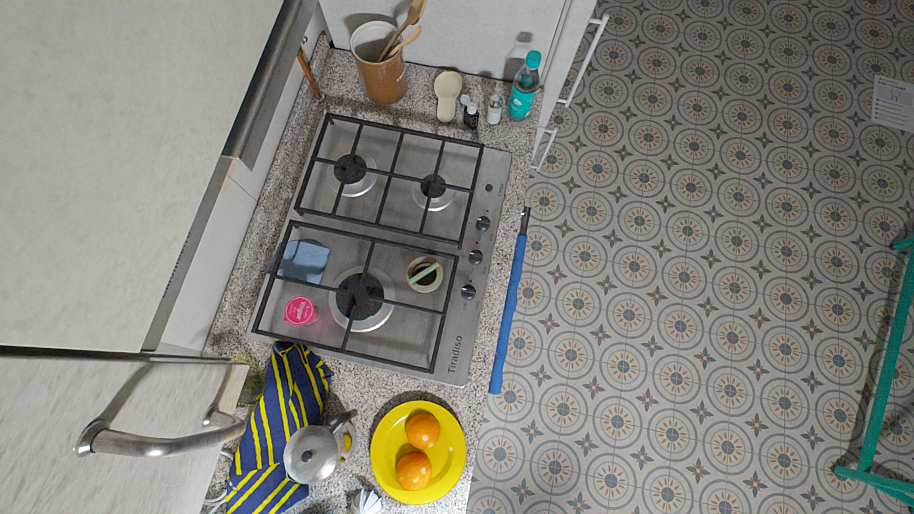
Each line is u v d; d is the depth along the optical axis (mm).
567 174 2075
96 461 256
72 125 200
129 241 248
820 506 1692
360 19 1075
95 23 201
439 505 885
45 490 226
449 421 914
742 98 2196
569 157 2100
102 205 225
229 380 393
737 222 2014
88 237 221
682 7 2351
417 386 948
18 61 173
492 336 978
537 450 1741
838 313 1899
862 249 1980
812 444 1753
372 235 1036
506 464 1726
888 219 2021
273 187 1039
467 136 1117
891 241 1992
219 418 363
